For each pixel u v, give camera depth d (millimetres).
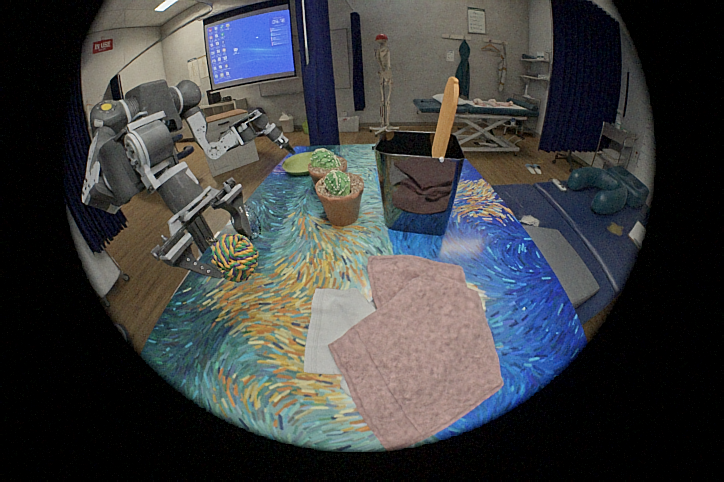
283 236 496
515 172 2093
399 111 3951
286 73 3711
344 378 190
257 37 3344
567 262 445
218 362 180
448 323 237
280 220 557
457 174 380
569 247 534
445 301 269
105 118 218
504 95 3499
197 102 537
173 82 4156
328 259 427
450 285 304
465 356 187
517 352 169
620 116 1140
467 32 3121
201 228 557
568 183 943
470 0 2836
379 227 517
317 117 1322
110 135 228
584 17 929
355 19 2953
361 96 3523
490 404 100
